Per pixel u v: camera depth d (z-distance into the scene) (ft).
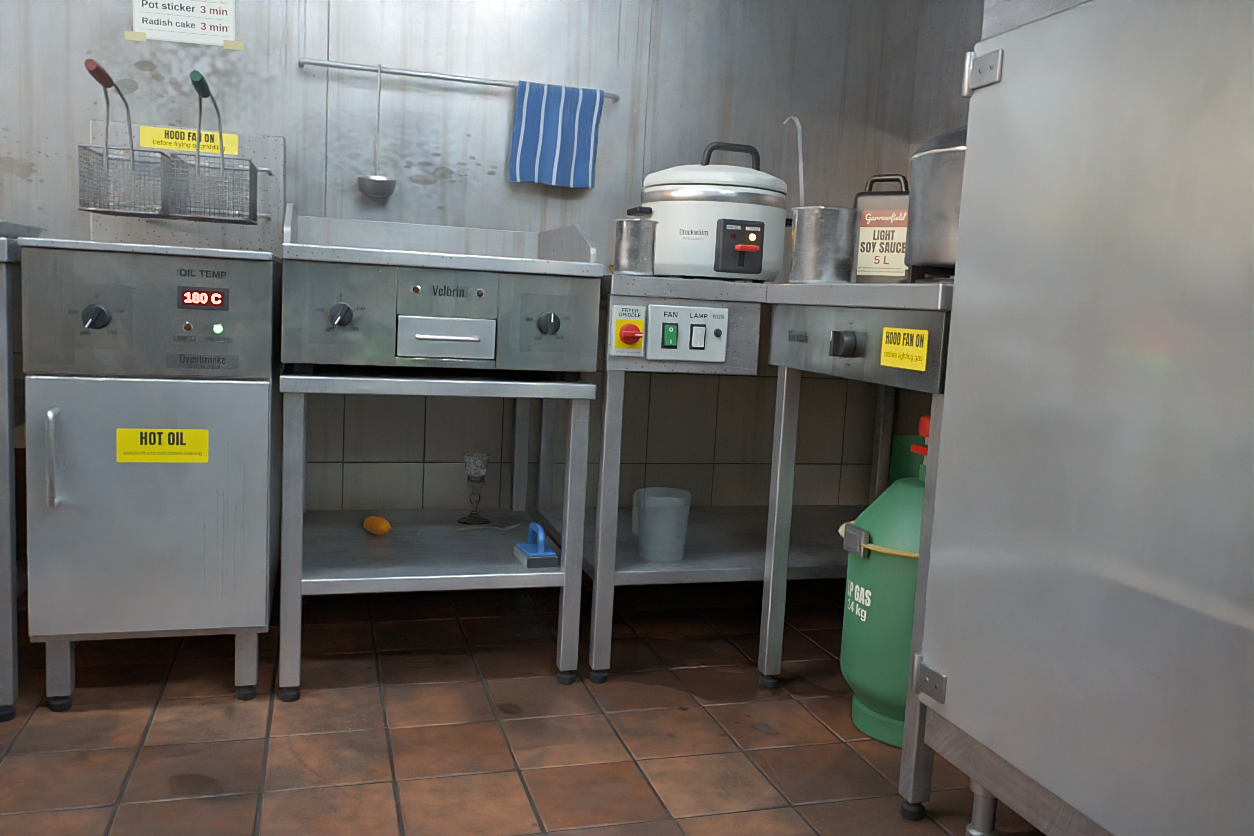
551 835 4.989
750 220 7.197
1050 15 4.283
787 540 6.953
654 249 6.754
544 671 7.177
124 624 6.004
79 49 7.543
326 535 7.504
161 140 7.348
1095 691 3.910
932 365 5.055
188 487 6.014
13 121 7.476
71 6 7.495
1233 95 3.364
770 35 9.095
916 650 5.262
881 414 9.655
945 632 4.846
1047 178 4.219
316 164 8.120
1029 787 4.357
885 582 6.083
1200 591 3.455
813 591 9.586
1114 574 3.828
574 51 8.606
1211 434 3.423
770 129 9.204
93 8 7.537
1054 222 4.175
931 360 5.064
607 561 6.890
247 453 6.088
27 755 5.525
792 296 6.479
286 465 6.224
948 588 4.829
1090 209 3.980
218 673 6.815
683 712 6.575
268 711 6.271
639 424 9.218
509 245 8.270
